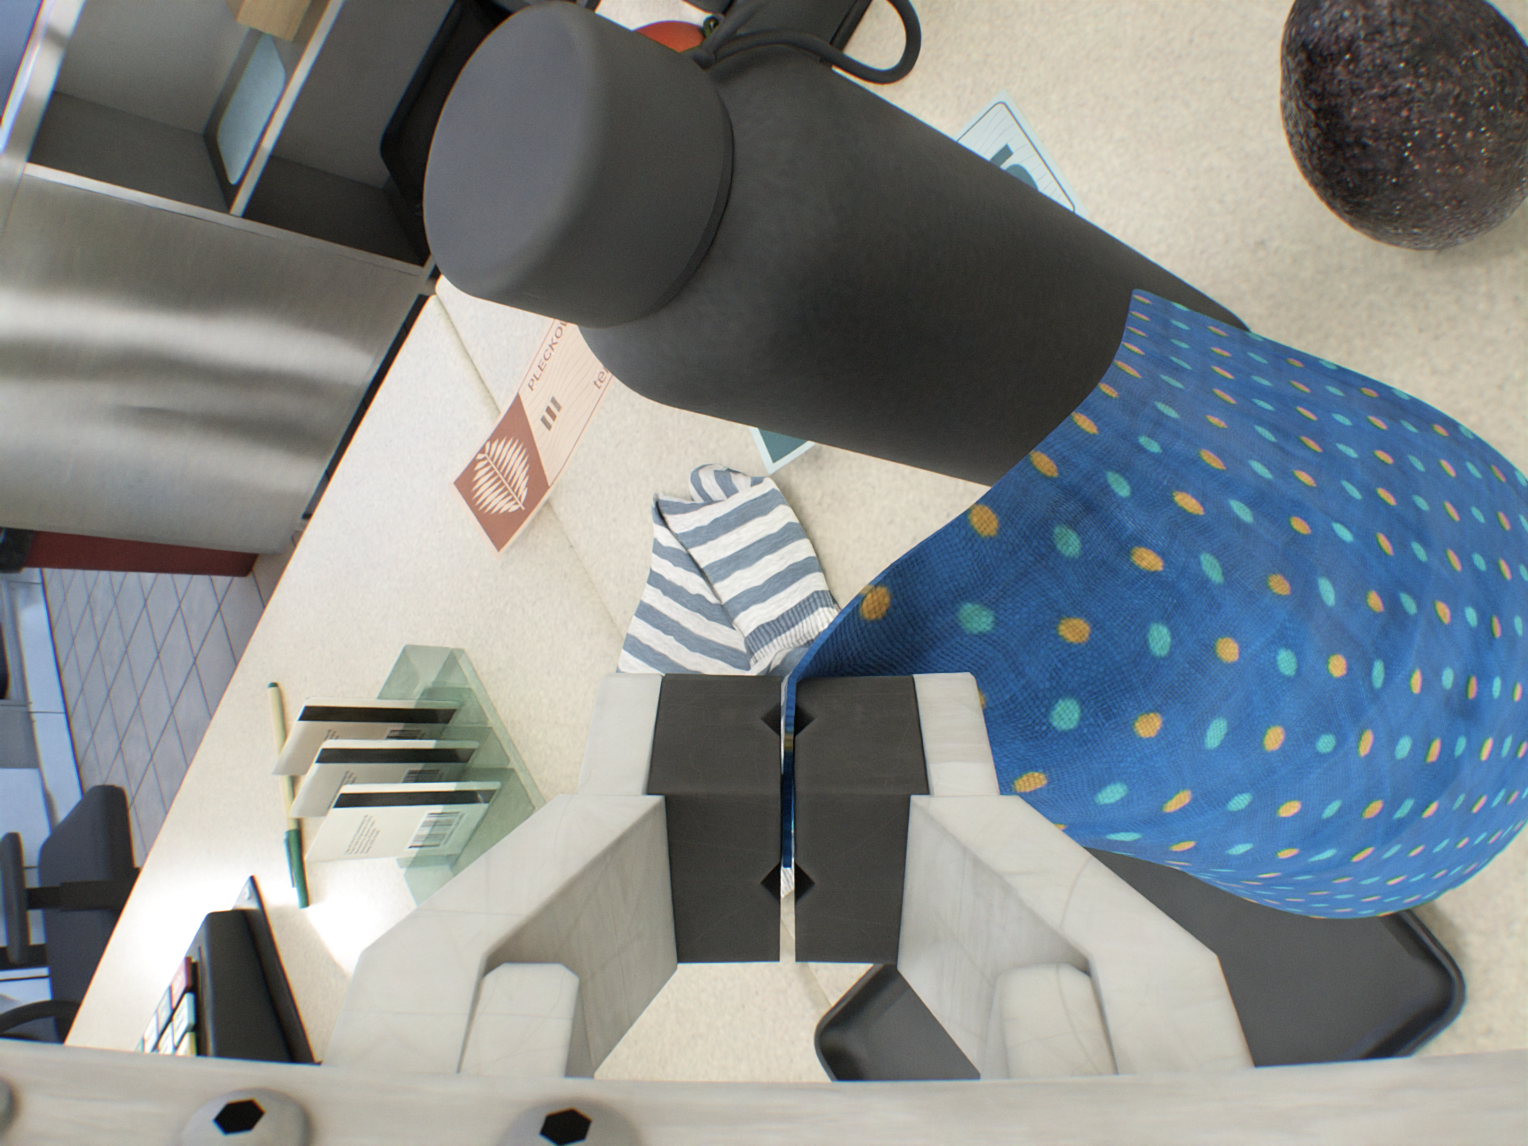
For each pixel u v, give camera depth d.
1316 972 0.333
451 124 0.216
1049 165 0.421
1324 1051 0.328
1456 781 0.181
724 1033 0.493
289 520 2.449
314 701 0.568
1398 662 0.159
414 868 0.661
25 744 3.737
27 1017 2.124
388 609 0.700
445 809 0.587
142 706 3.445
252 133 1.873
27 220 1.727
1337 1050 0.326
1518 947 0.300
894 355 0.238
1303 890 0.201
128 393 2.043
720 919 0.094
